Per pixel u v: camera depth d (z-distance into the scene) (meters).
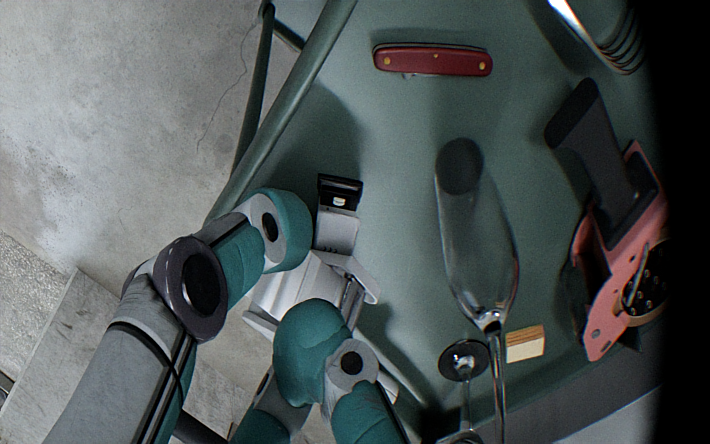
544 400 0.164
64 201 1.891
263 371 1.822
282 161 0.292
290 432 0.079
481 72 0.122
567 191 0.095
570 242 0.103
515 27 0.091
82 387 0.054
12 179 2.021
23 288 2.875
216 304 0.058
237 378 2.011
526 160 0.121
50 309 2.844
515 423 0.202
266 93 0.961
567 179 0.092
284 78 0.895
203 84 1.076
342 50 0.200
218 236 0.066
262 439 0.080
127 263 1.926
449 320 0.243
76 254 2.146
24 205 2.121
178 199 1.453
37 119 1.613
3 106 1.675
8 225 2.374
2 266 2.833
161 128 1.284
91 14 1.134
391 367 0.333
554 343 0.141
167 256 0.058
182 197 1.434
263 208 0.073
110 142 1.468
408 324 0.286
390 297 0.287
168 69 1.115
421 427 0.324
